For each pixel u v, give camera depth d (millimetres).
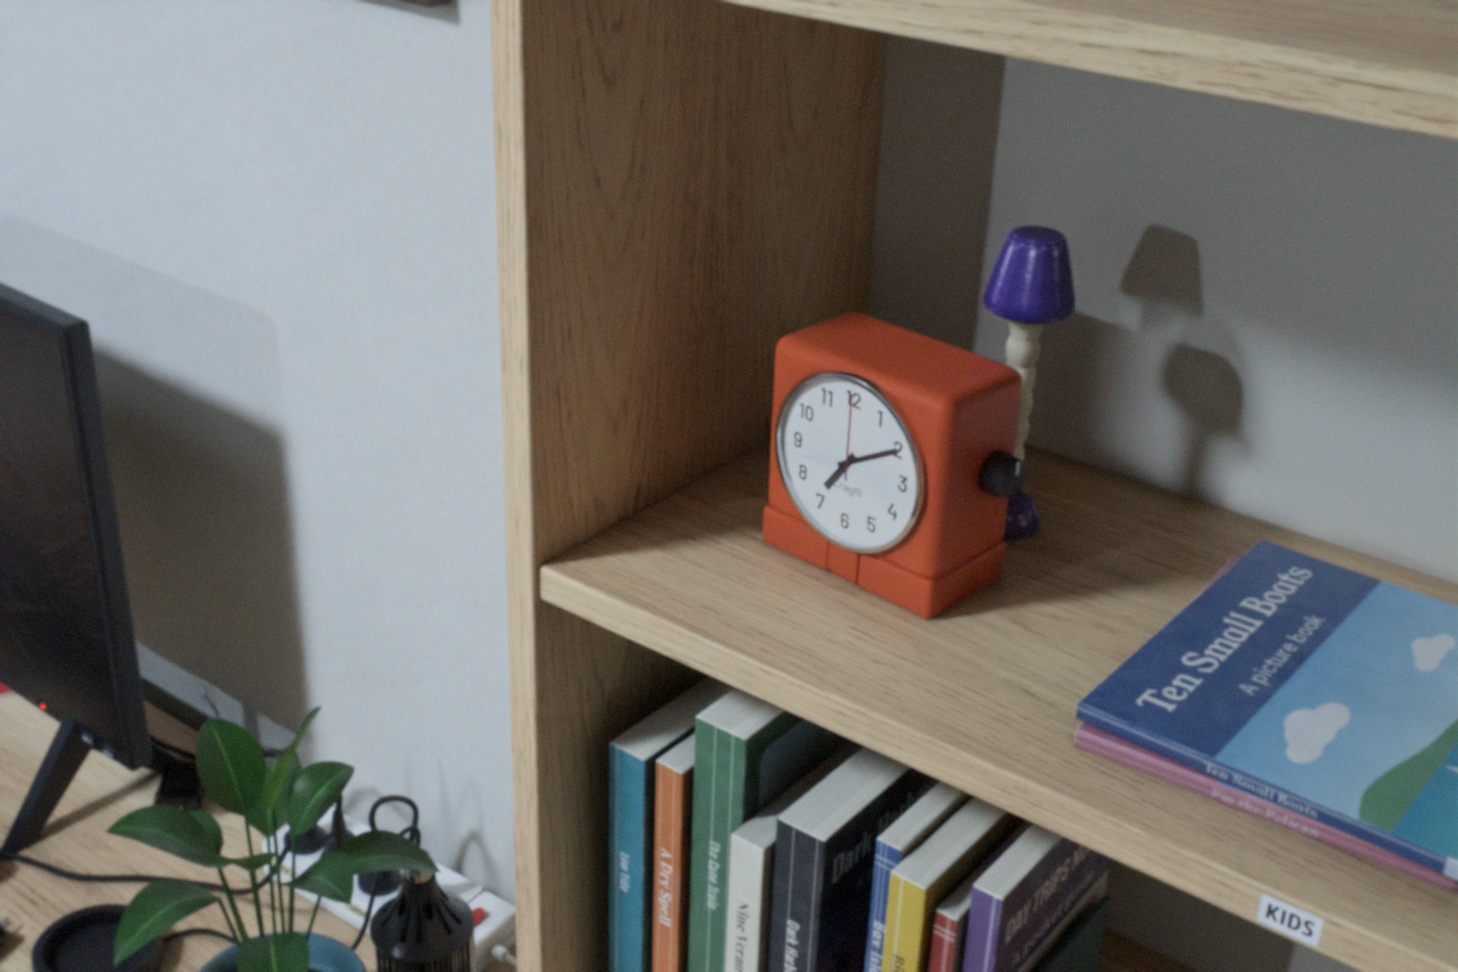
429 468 1433
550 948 1004
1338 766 720
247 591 1675
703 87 872
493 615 1449
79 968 1436
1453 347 859
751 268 956
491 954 1459
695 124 876
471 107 1256
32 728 1753
